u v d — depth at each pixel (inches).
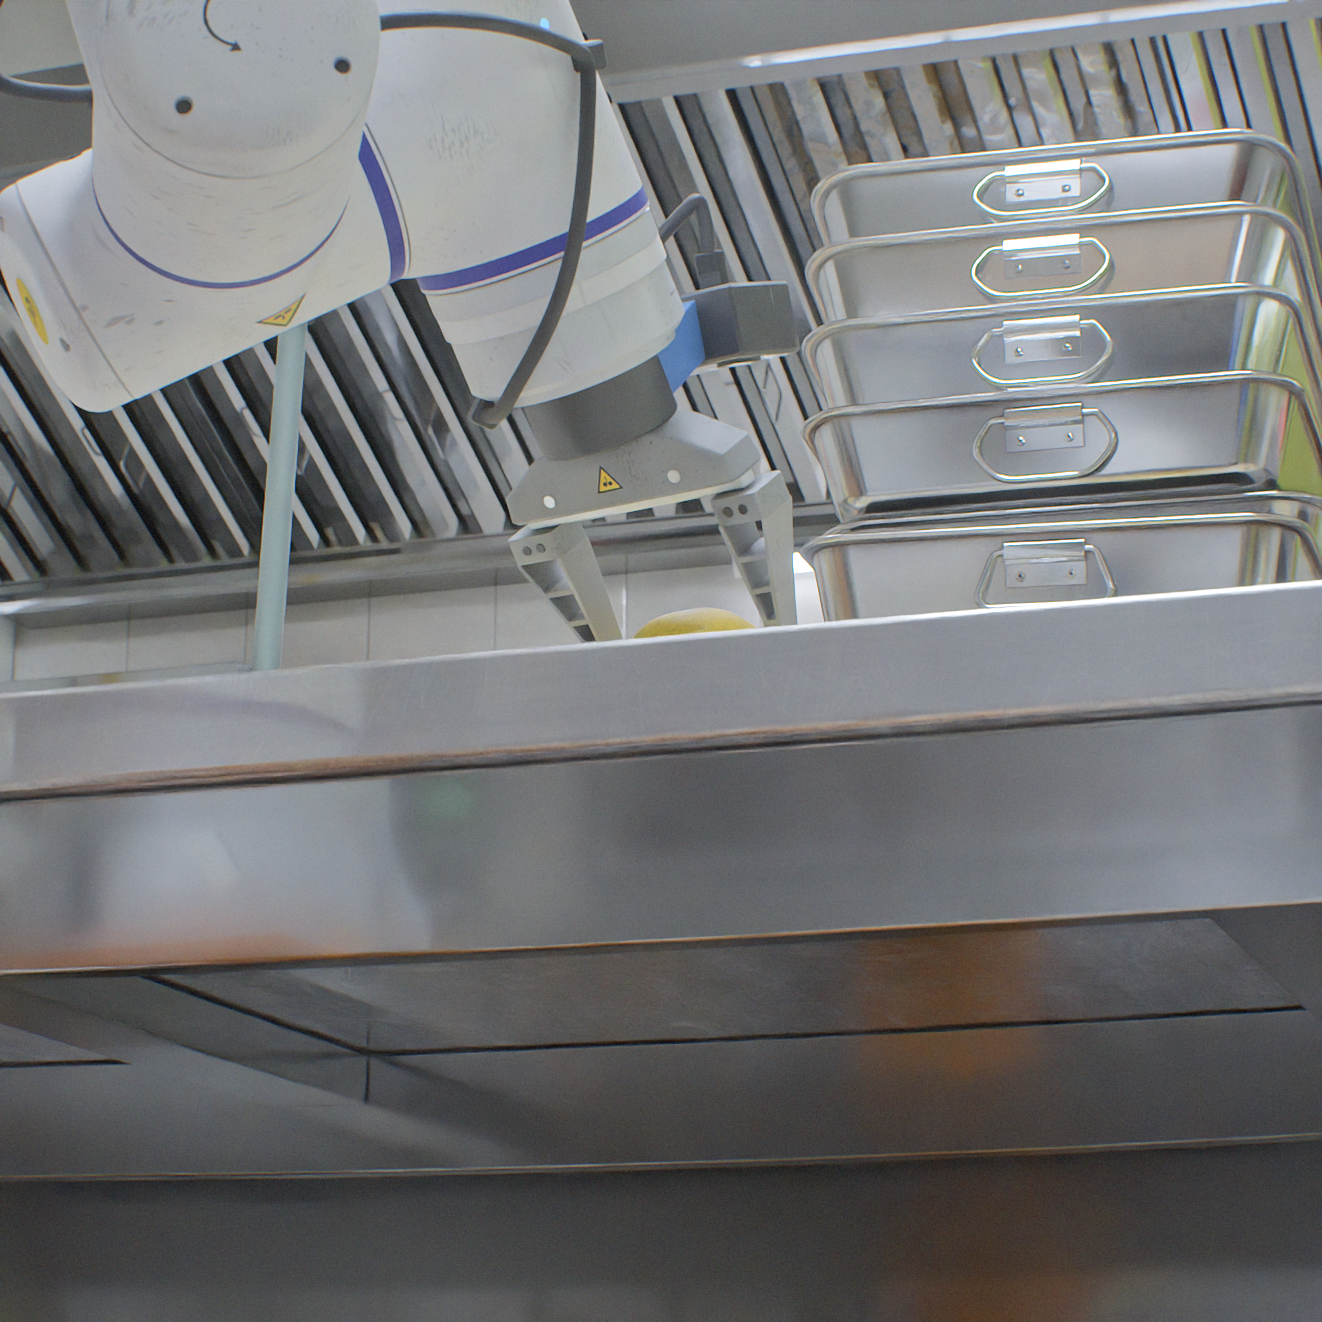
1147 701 45.83
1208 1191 73.24
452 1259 78.73
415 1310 78.71
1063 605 46.55
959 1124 72.17
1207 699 45.59
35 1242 82.48
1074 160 84.21
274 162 46.56
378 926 49.41
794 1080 73.65
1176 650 45.82
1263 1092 70.13
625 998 69.31
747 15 161.40
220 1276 80.59
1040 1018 71.59
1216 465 80.52
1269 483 80.73
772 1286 76.01
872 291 84.50
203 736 50.49
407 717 49.43
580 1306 77.40
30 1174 79.30
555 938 48.44
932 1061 72.73
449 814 49.48
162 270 50.64
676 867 48.10
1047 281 83.08
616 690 48.44
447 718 49.22
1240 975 66.49
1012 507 82.37
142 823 51.15
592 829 48.67
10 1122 79.83
